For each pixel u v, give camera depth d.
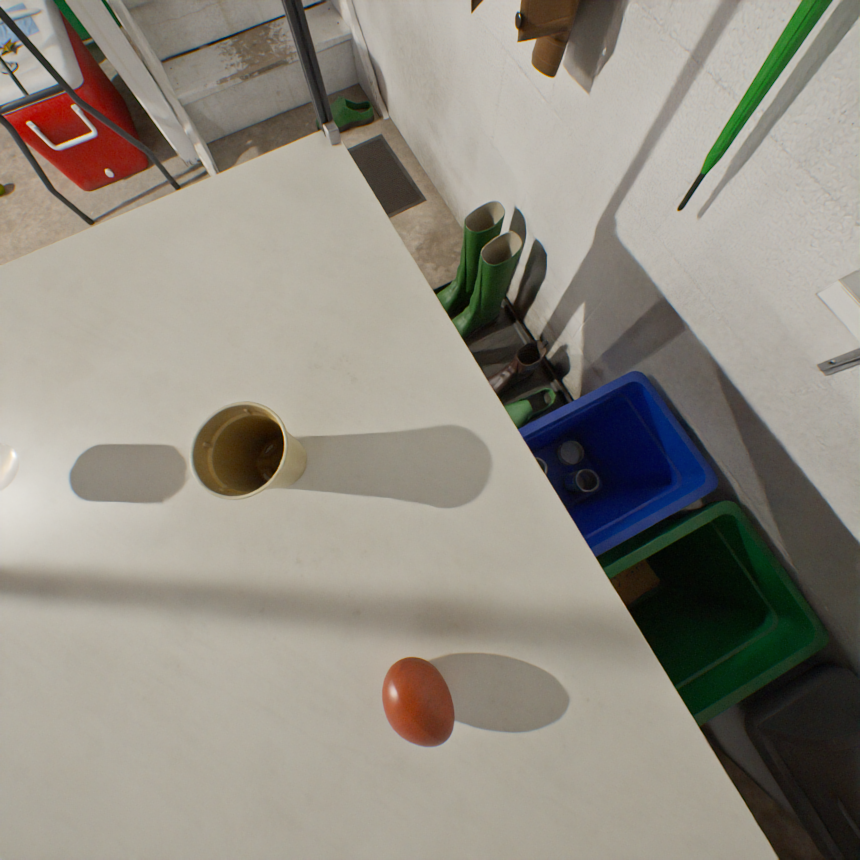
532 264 1.062
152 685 0.332
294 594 0.347
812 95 0.397
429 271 1.358
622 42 0.552
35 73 1.166
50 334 0.426
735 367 0.626
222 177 0.478
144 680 0.333
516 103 0.820
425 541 0.356
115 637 0.343
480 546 0.354
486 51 0.832
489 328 1.287
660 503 0.772
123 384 0.407
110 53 1.148
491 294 1.072
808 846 0.909
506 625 0.336
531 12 0.512
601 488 1.130
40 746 0.322
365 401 0.394
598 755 0.309
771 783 0.690
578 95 0.664
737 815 0.296
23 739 0.324
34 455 0.390
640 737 0.311
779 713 0.642
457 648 0.332
